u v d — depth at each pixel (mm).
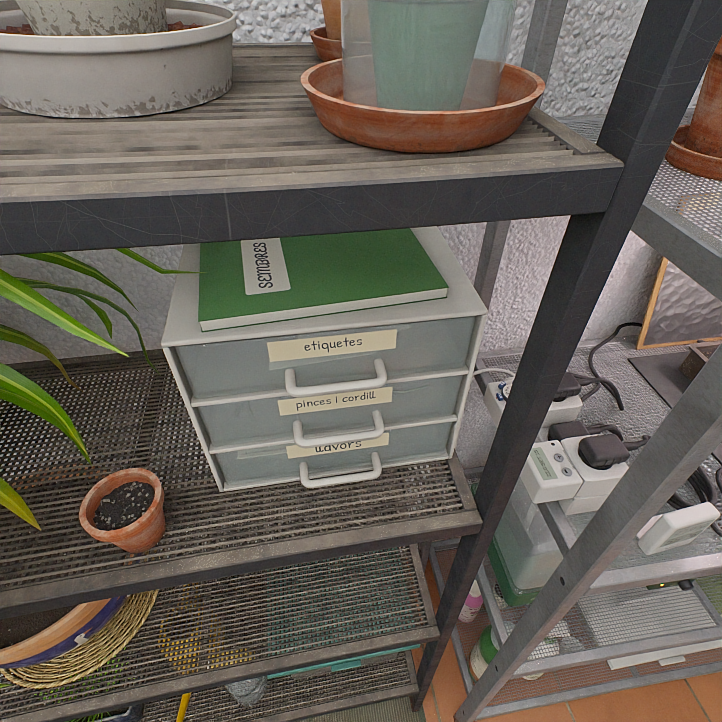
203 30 272
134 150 241
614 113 236
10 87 264
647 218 377
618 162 230
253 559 456
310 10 469
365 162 236
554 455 551
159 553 461
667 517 508
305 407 435
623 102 229
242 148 243
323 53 387
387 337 391
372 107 224
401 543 488
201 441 440
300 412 439
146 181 208
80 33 274
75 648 730
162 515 459
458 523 485
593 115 554
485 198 228
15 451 550
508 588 832
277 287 389
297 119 283
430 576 1399
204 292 383
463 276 427
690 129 429
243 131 264
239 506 501
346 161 235
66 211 199
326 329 372
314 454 489
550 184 230
